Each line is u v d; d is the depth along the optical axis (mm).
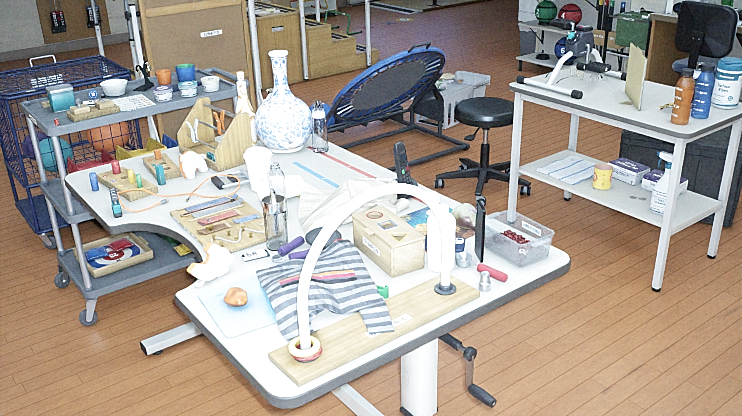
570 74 3540
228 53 4125
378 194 1466
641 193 3292
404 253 1799
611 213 3786
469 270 1833
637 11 5389
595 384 2549
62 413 2488
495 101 3971
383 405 2484
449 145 4778
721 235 3528
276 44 6036
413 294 1705
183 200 2279
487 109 3844
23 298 3184
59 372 2697
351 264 1806
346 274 1763
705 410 2407
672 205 2901
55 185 3067
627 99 3144
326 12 8267
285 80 2563
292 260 1875
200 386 2604
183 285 3249
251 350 1553
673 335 2796
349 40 6473
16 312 3082
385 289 1713
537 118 5233
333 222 1420
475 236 1894
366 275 1772
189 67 3147
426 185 4190
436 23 8515
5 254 3566
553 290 3121
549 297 3071
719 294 3049
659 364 2638
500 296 1721
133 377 2660
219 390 2581
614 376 2585
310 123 2611
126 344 2850
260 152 2306
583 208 3851
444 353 2740
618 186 3371
